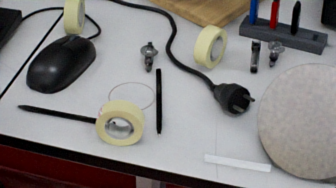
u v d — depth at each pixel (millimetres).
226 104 955
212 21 1105
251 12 1086
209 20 1107
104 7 1163
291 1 1182
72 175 2104
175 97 998
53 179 2135
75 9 1070
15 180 2133
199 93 1005
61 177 2123
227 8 1132
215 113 974
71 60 1011
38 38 1099
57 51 1011
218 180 882
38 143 930
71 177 2111
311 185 876
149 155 913
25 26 1122
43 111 965
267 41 1094
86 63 1037
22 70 1040
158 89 1000
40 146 932
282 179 884
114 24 1127
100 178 2078
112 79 1026
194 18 1123
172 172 893
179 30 1116
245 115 971
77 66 1020
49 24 1127
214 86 996
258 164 893
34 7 1163
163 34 1108
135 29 1118
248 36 1102
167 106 984
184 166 900
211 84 1005
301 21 1139
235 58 1065
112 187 2086
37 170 2136
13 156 2131
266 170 892
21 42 1091
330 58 1068
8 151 2125
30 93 1001
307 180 882
